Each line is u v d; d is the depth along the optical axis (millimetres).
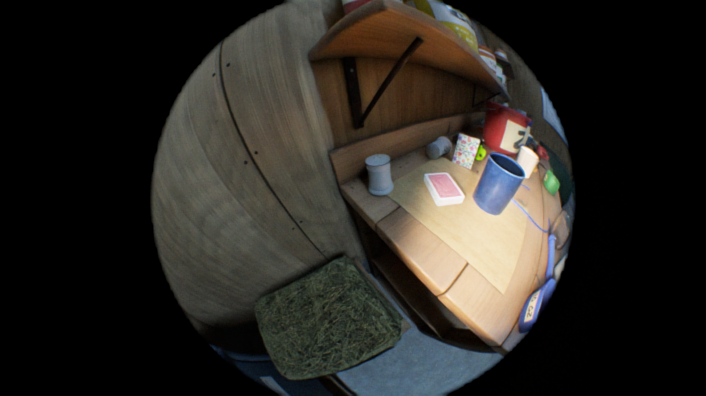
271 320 270
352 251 610
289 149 238
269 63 125
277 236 326
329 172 321
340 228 464
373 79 242
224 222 215
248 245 281
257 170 219
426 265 178
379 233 254
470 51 87
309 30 113
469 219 216
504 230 180
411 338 592
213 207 185
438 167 344
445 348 468
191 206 144
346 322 279
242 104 141
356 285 351
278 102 178
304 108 210
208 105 97
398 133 349
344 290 340
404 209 260
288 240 356
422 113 383
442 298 154
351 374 424
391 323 267
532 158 216
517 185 147
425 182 301
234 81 107
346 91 232
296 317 284
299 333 247
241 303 358
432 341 539
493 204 196
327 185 339
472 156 302
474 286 137
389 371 425
